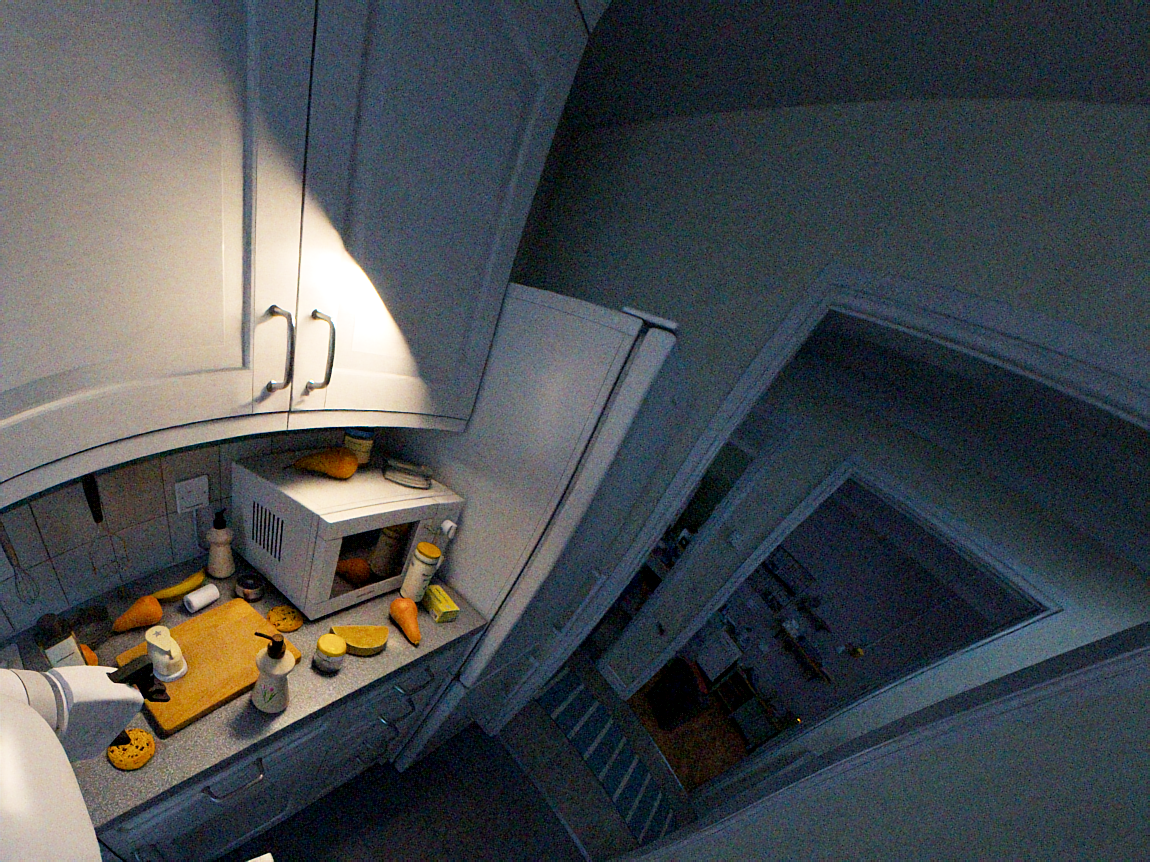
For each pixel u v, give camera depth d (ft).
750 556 2.185
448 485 2.469
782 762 2.656
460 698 3.703
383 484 2.302
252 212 0.488
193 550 3.134
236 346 1.086
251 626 2.674
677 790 5.307
